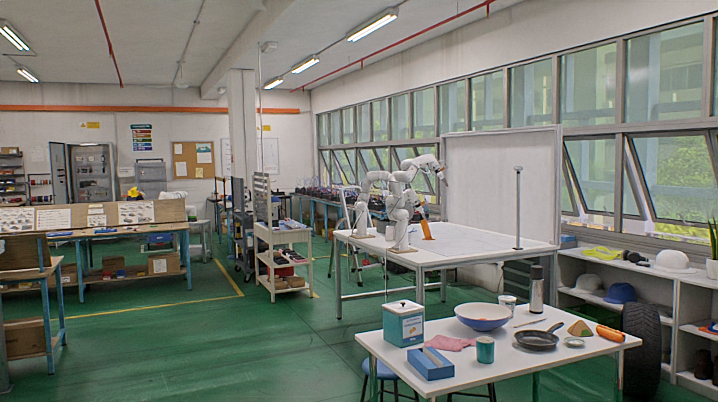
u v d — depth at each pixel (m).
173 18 5.529
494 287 5.878
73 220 6.156
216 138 11.031
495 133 4.548
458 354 2.252
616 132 4.284
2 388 3.552
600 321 4.101
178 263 6.471
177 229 6.088
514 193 4.425
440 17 5.744
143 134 10.436
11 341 3.758
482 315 2.663
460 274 6.510
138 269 6.695
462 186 5.144
